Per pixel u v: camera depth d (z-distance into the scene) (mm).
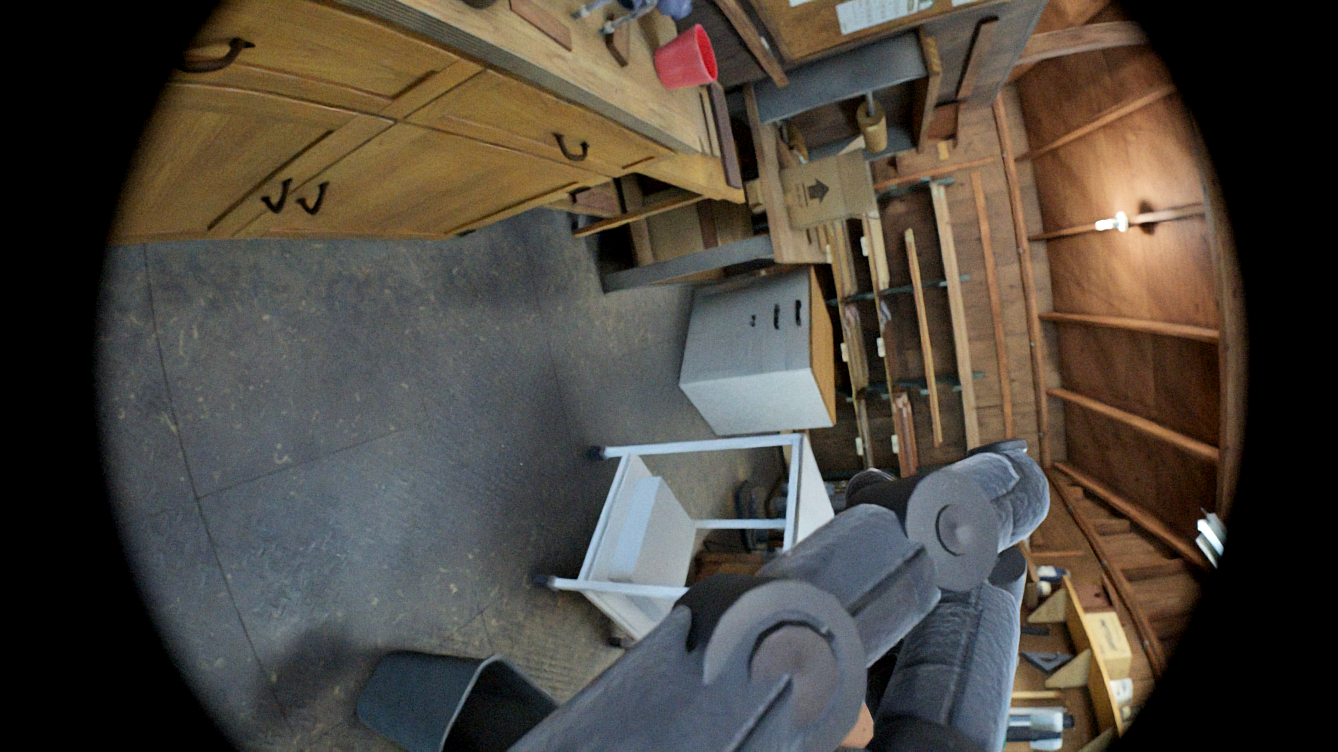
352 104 572
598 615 1988
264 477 1004
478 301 1650
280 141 616
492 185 1052
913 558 69
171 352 865
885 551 70
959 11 1490
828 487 4277
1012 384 4226
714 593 69
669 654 61
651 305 2775
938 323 4398
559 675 1734
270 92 496
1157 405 2841
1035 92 3541
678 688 56
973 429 4269
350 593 1135
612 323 2383
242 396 986
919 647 75
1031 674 2108
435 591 1350
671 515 1979
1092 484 3600
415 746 934
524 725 1220
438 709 965
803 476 1592
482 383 1619
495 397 1662
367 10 414
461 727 1255
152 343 832
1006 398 4249
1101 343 3389
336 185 811
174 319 876
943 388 4476
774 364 2733
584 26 713
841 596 66
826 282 4737
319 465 1120
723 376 2840
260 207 803
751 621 60
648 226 2431
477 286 1654
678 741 52
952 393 4451
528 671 1607
